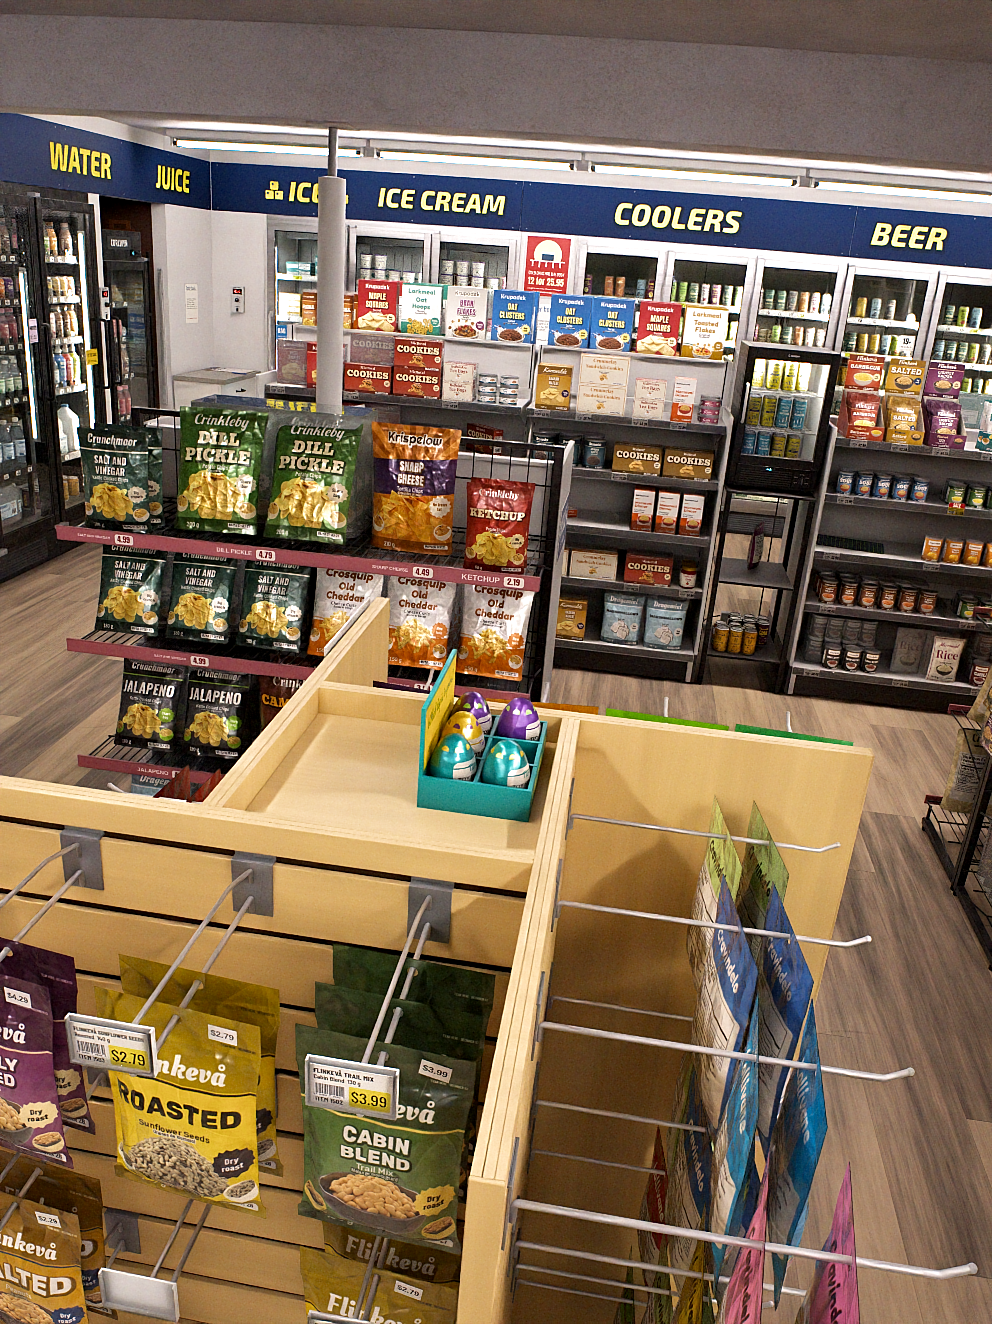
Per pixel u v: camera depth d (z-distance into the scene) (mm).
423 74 3035
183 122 5750
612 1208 1302
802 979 806
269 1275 1020
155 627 2652
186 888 855
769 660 4687
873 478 4485
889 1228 2049
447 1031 728
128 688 2779
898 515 4739
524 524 2358
